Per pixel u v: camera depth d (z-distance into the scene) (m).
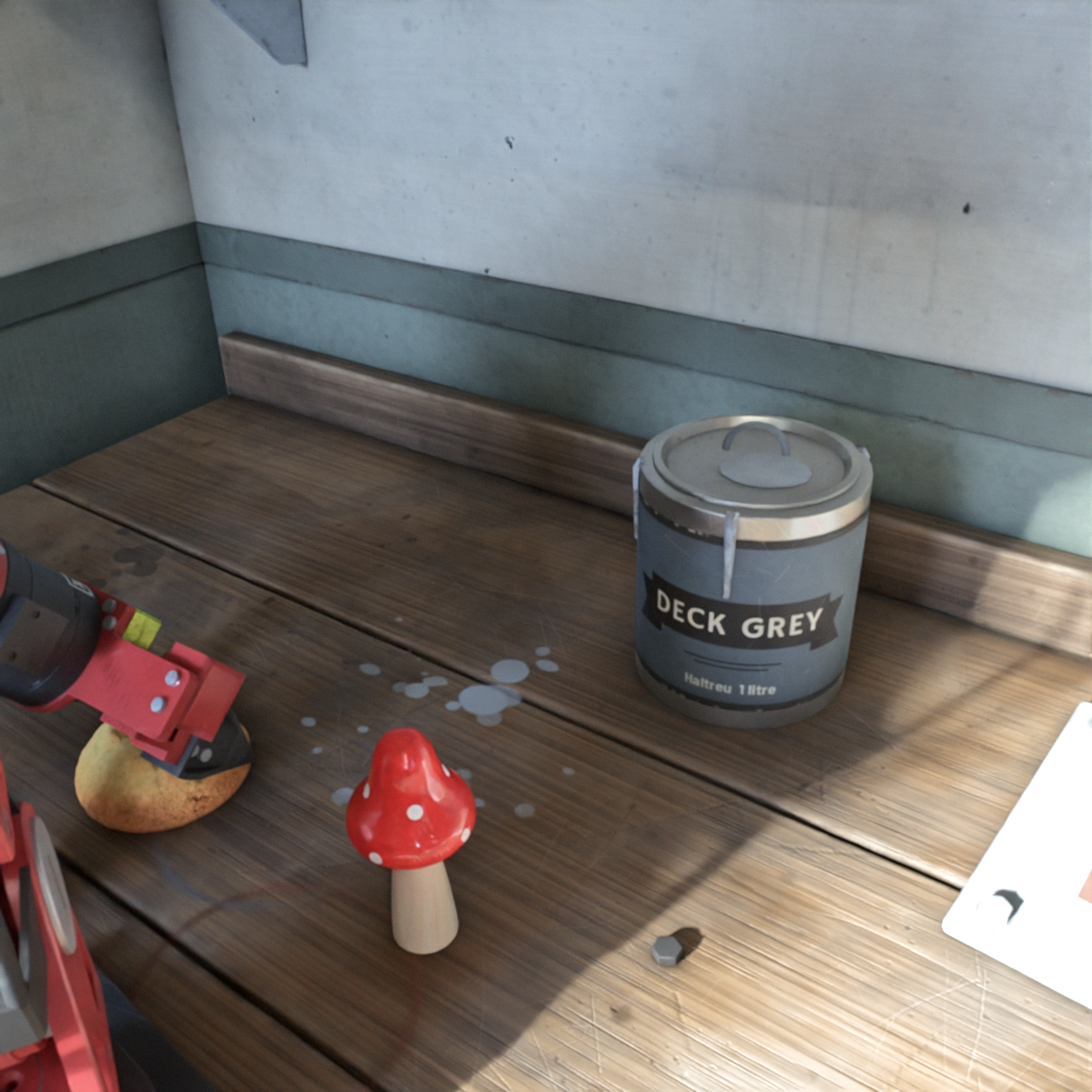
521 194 0.658
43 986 0.246
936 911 0.422
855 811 0.469
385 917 0.427
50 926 0.255
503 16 0.611
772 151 0.555
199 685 0.405
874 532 0.596
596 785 0.488
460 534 0.684
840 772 0.490
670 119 0.580
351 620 0.606
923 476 0.586
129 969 0.406
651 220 0.614
